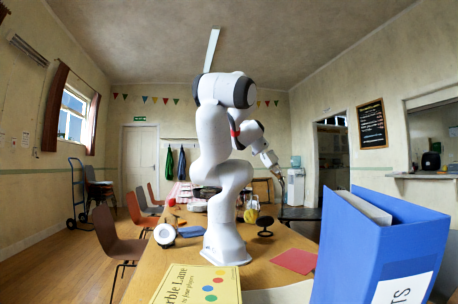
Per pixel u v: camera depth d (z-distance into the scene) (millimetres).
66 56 2186
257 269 558
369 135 2475
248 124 903
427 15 1021
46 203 1901
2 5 611
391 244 90
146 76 4125
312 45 2827
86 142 3145
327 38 2544
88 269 1358
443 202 1152
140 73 3938
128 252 1143
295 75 4111
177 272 463
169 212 1343
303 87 4380
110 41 2579
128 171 4327
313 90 3980
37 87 1658
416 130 5245
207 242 691
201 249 732
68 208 2466
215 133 551
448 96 1119
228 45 3048
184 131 4564
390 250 89
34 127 1696
